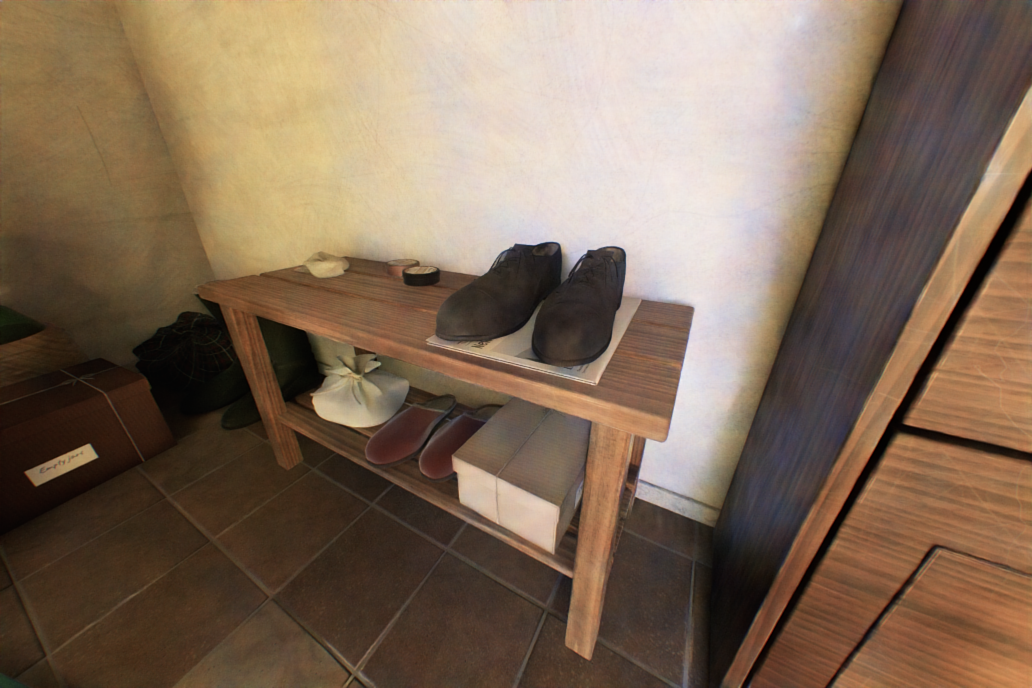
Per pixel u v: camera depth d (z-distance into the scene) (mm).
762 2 408
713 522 680
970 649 269
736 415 596
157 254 1233
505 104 594
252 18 800
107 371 848
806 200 452
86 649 508
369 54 686
